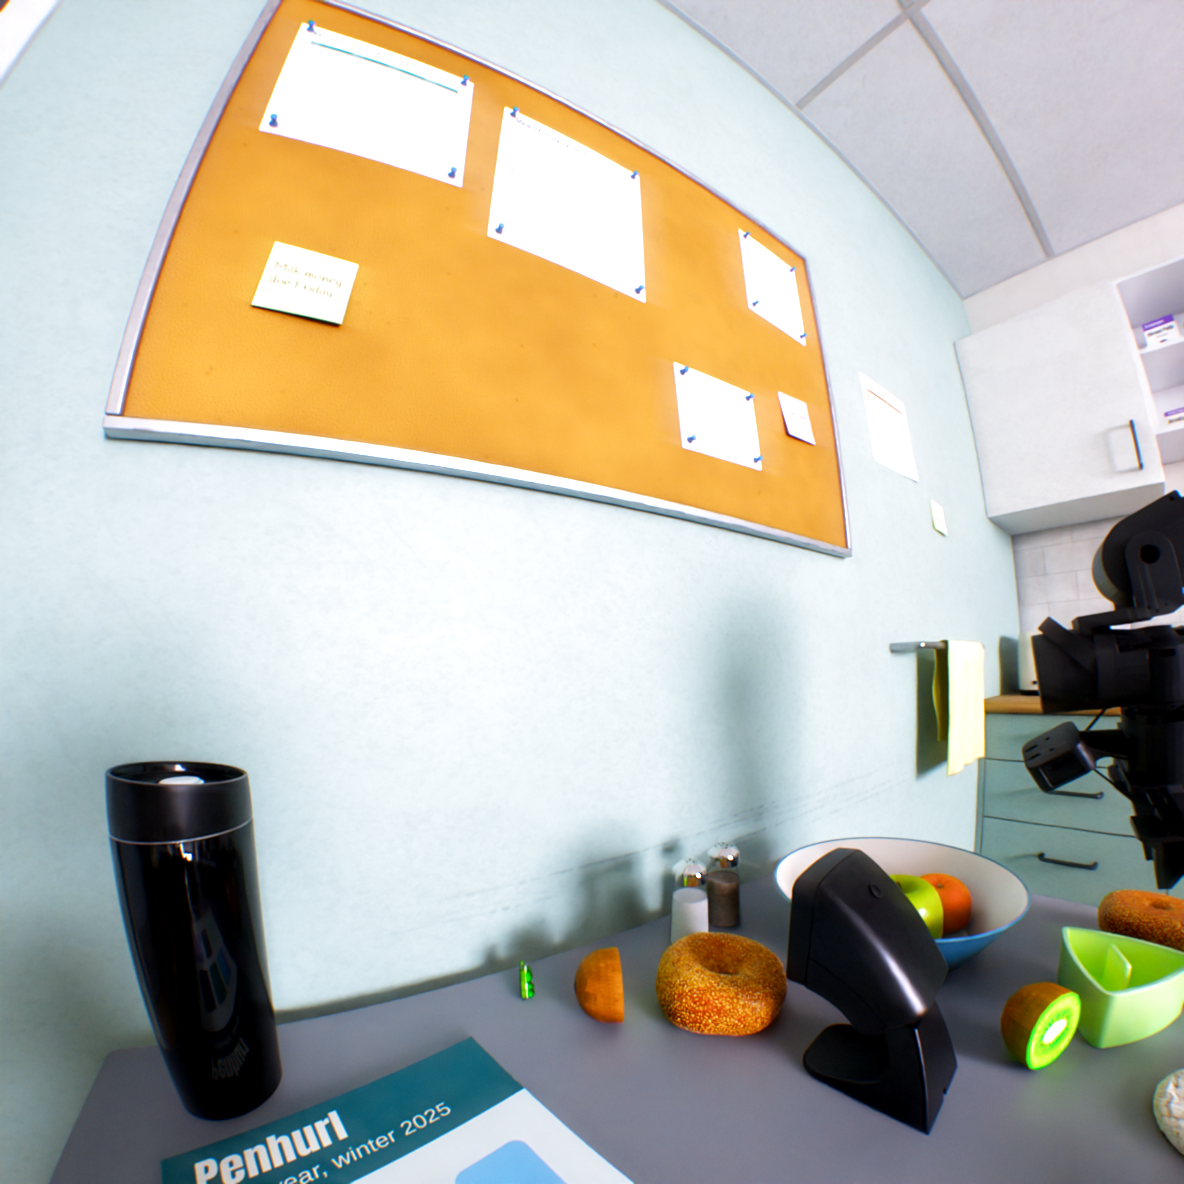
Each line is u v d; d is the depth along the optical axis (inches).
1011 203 40.94
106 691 10.38
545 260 18.23
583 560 19.13
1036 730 39.42
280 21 11.39
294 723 13.26
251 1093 7.91
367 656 14.58
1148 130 26.29
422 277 15.29
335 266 13.55
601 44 21.71
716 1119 8.68
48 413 9.36
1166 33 17.16
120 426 10.10
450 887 15.52
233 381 11.99
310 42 12.18
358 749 14.26
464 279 16.20
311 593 13.71
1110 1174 5.01
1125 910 11.13
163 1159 5.91
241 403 12.15
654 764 20.56
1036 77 25.81
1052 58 23.55
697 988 11.80
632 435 20.24
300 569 13.54
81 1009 8.93
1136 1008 7.87
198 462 11.87
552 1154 7.70
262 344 12.41
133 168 9.83
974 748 36.39
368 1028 11.54
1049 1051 8.13
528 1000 13.44
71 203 8.91
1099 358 37.91
